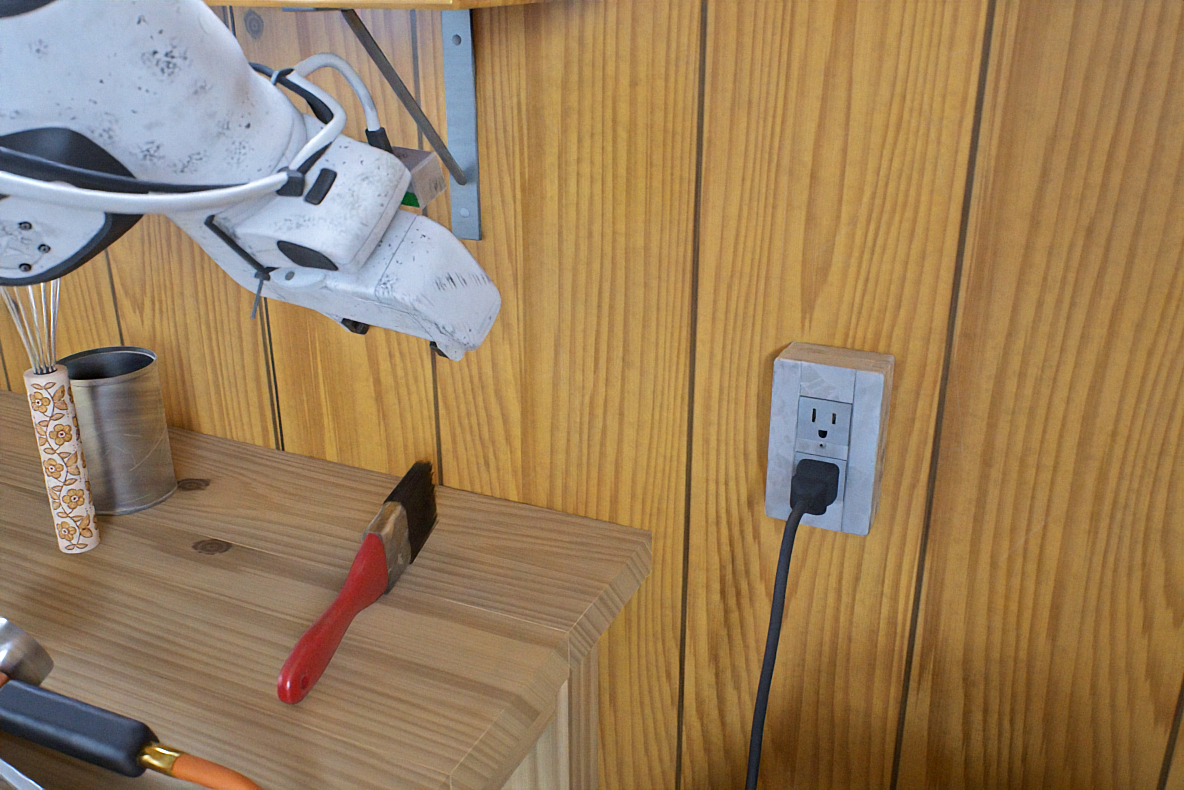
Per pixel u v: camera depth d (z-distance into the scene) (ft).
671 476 2.652
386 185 1.819
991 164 2.106
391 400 2.943
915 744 2.620
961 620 2.459
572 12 2.357
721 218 2.374
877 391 2.217
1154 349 2.096
